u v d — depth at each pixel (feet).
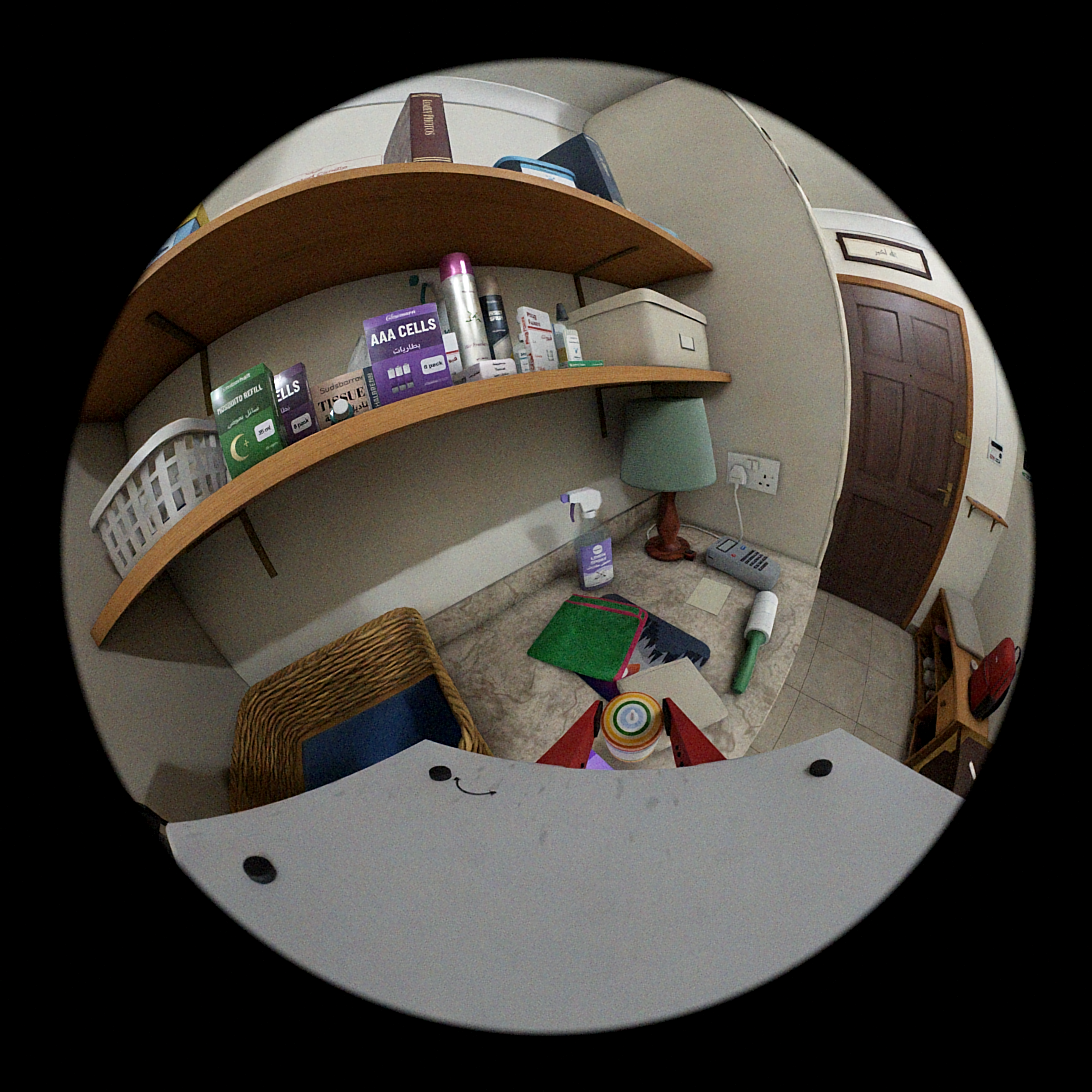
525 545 2.212
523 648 1.836
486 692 1.561
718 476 2.351
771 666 1.235
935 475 1.423
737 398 1.830
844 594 4.085
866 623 3.331
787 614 1.499
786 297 0.982
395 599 1.702
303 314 0.770
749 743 0.923
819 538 1.671
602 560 2.099
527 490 2.061
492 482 1.874
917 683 1.523
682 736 0.310
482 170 0.357
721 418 2.051
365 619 1.602
